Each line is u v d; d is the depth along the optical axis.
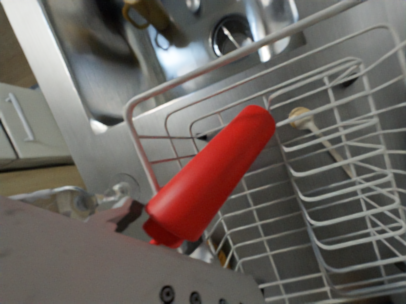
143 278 0.062
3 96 0.821
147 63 0.435
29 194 0.165
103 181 0.284
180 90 0.437
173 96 0.441
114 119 0.308
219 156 0.128
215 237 0.272
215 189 0.119
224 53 0.471
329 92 0.202
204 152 0.132
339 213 0.241
